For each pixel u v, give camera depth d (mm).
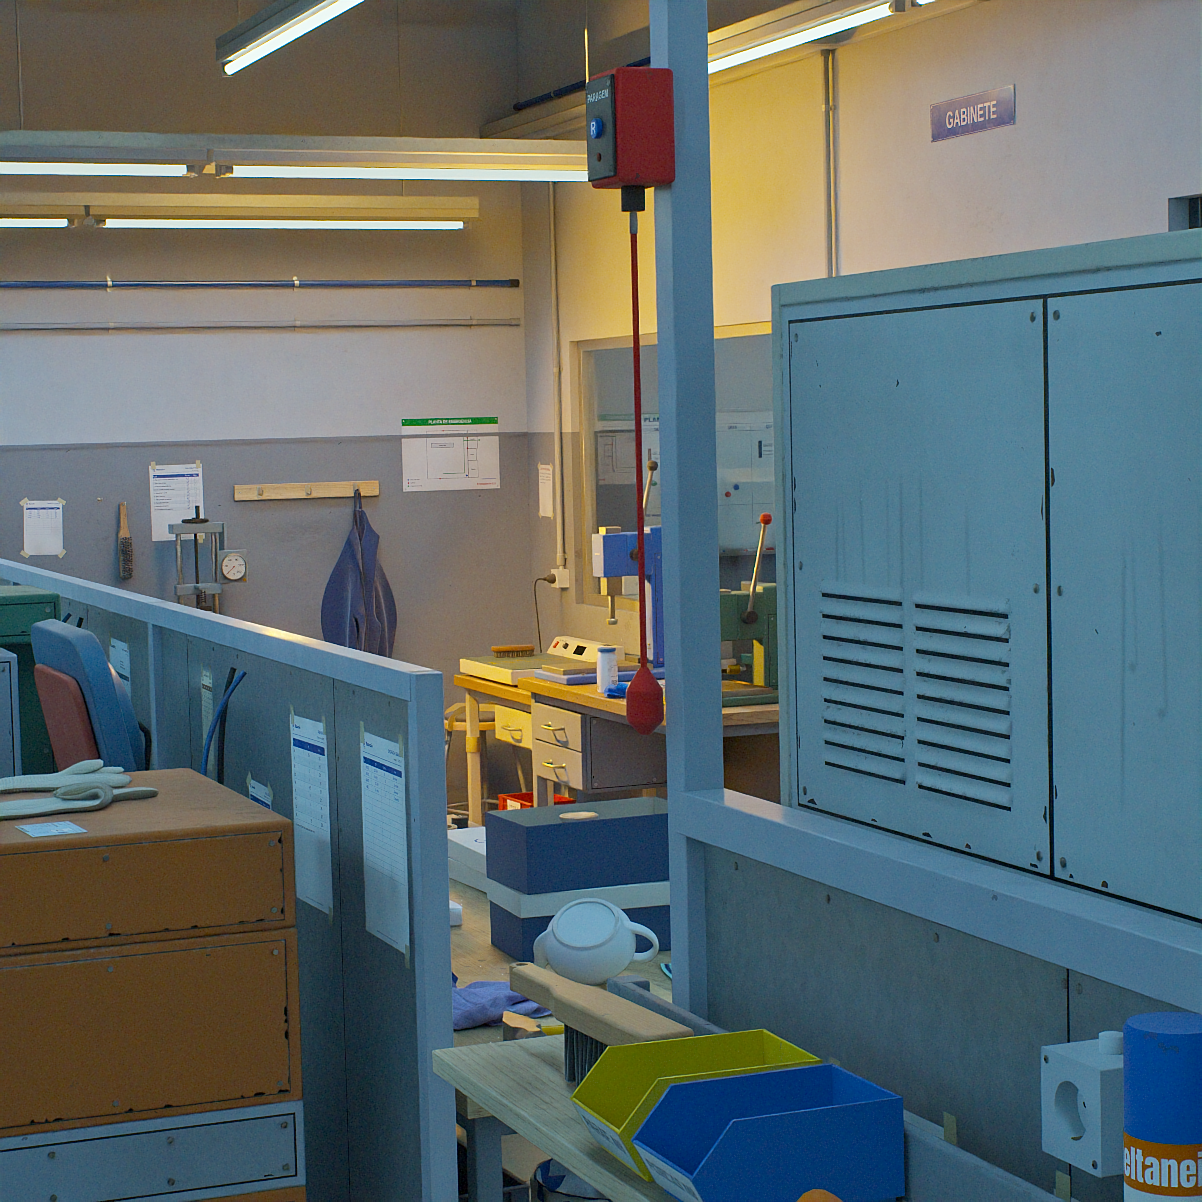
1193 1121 1259
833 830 2052
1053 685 1856
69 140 7517
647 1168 1797
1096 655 1802
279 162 7718
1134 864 1771
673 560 2281
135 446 10029
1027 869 1903
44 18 9806
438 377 10484
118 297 9972
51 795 3772
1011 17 6983
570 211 10071
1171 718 1721
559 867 4356
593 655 9684
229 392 10159
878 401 2082
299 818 4081
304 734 4028
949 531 1985
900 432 2050
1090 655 1809
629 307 9566
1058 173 6803
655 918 4425
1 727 4933
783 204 8329
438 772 3445
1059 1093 1669
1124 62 6494
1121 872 1786
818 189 8094
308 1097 4116
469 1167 3598
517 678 9447
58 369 9900
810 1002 2109
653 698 2272
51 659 4558
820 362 2174
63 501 9934
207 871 3437
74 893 3371
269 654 4128
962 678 1970
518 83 10538
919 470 2024
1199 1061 1258
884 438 2075
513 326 10594
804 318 2199
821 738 2207
